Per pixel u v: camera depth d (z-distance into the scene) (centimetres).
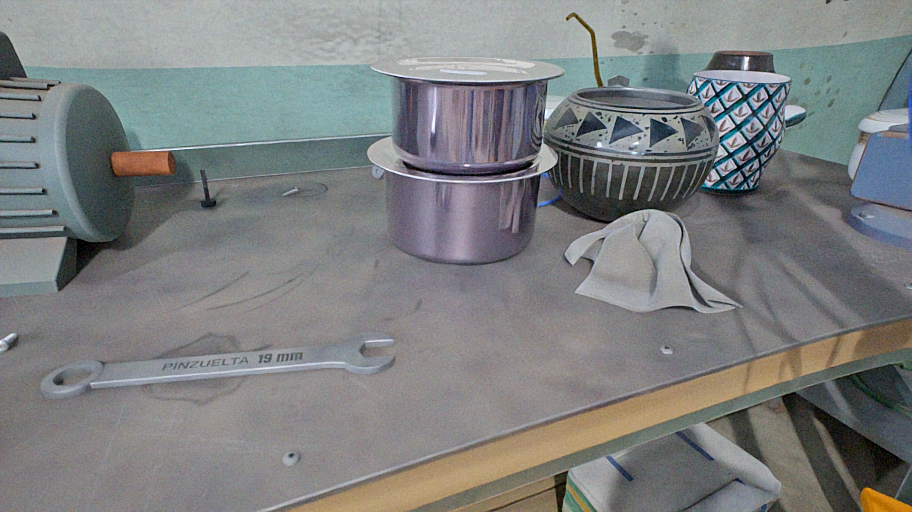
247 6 70.9
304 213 65.9
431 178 47.7
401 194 52.3
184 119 73.4
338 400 36.0
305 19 74.2
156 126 72.4
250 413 34.8
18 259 48.2
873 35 120.0
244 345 41.3
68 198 45.9
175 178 74.1
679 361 40.7
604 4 91.4
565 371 39.2
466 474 34.2
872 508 40.9
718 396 42.5
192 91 72.4
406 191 51.6
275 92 76.4
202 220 63.2
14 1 62.9
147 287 49.0
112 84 68.6
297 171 80.2
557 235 61.5
